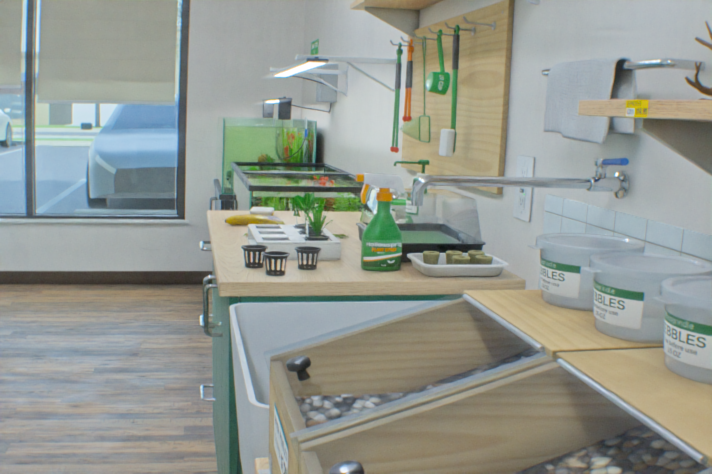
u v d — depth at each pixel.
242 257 1.788
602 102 0.888
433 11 2.357
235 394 1.578
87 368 3.458
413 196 1.249
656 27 1.204
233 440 1.596
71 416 2.899
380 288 1.591
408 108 2.390
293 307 1.535
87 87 4.912
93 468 2.478
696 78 0.813
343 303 1.553
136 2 4.871
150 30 4.921
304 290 1.562
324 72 3.618
